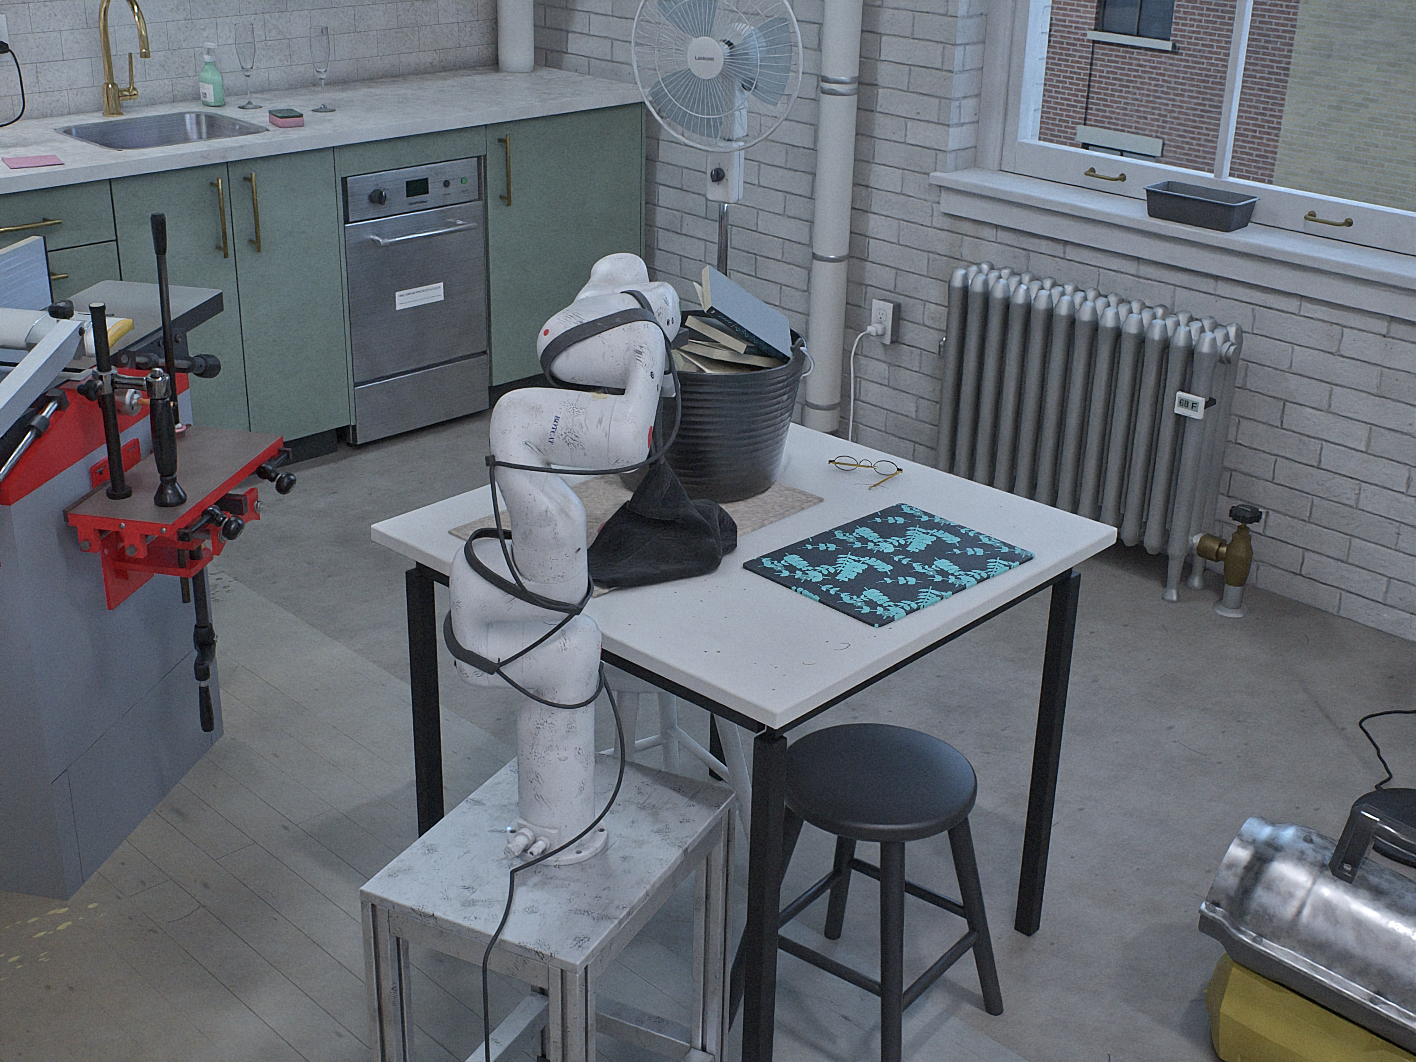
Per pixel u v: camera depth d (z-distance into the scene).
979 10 4.475
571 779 2.127
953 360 4.430
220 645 3.838
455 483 4.729
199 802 3.261
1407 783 3.420
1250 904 2.522
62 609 2.859
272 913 2.953
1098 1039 2.706
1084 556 2.611
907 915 2.989
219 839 3.151
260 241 4.413
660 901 2.163
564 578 1.981
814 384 4.954
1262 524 4.180
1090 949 2.913
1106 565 4.333
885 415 4.959
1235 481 4.202
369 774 3.364
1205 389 3.936
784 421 2.703
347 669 3.750
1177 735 3.571
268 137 4.403
